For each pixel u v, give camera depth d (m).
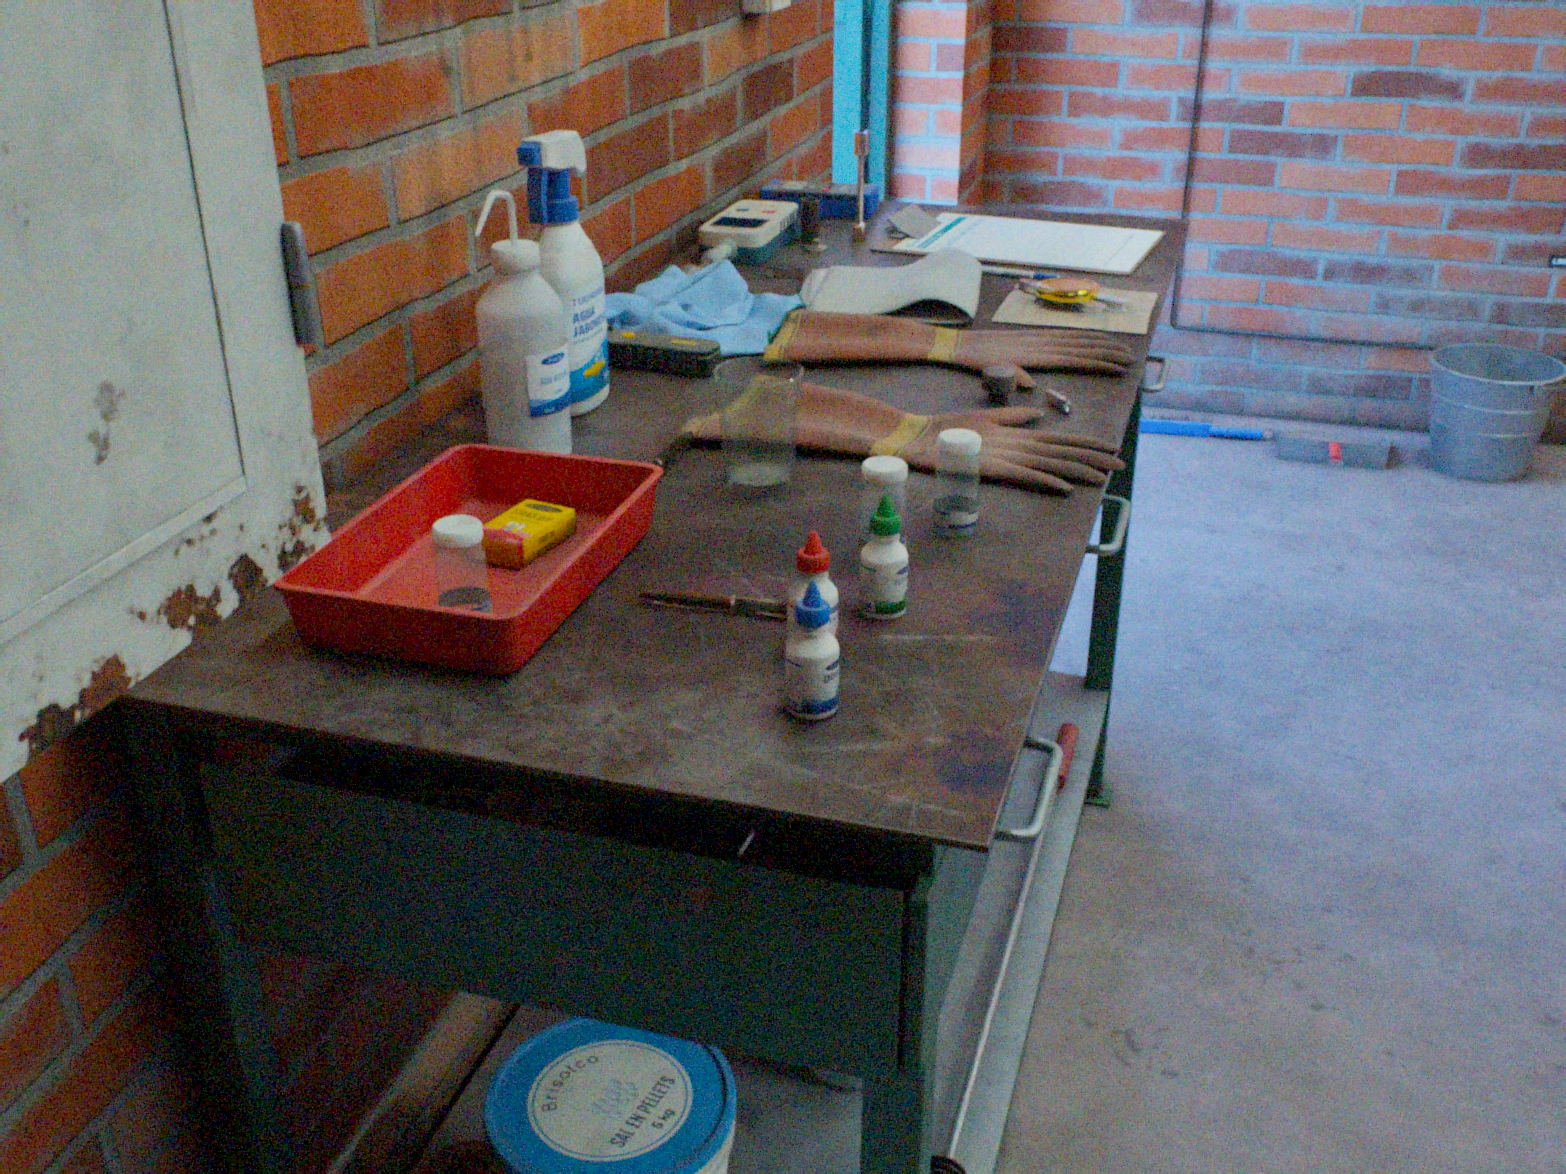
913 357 1.547
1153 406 4.087
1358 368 3.889
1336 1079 1.915
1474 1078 1.915
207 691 0.981
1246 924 2.183
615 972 0.959
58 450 0.525
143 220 0.550
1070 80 3.801
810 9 2.357
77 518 0.538
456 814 0.943
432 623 0.983
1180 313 3.962
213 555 0.613
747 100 2.134
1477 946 2.138
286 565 0.662
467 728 0.940
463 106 1.395
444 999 1.593
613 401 1.464
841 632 1.047
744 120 2.132
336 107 1.208
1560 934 2.160
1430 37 3.530
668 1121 1.342
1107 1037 1.983
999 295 1.780
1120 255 1.923
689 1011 0.955
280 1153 1.228
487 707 0.962
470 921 0.978
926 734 0.931
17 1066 1.006
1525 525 3.398
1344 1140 1.827
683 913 0.922
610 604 1.087
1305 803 2.449
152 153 0.550
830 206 2.124
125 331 0.549
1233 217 3.824
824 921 0.892
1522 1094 1.891
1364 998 2.045
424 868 0.970
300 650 1.029
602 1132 1.331
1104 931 2.171
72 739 1.016
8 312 0.496
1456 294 3.747
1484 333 3.765
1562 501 3.516
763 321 1.679
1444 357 3.709
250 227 0.609
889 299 1.697
